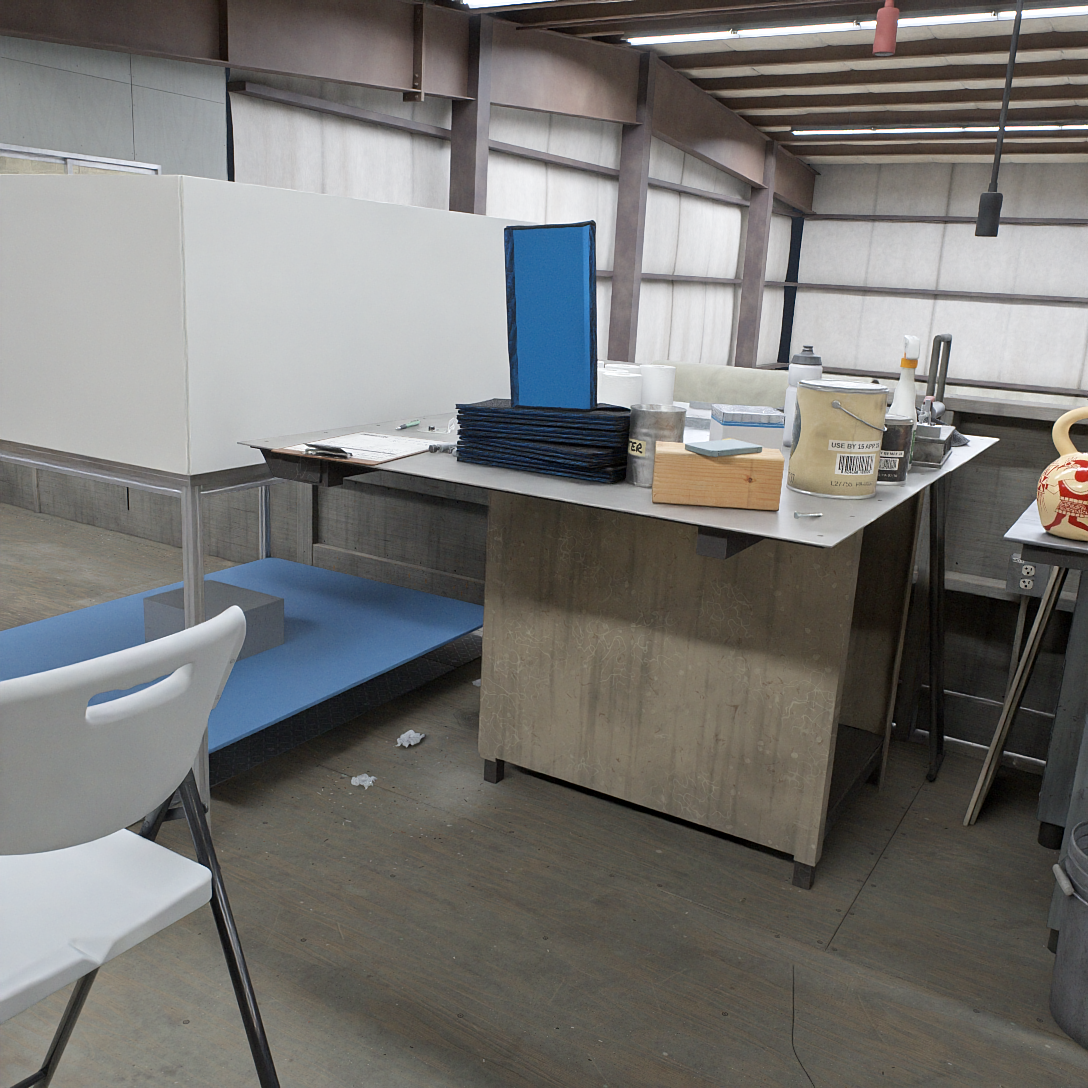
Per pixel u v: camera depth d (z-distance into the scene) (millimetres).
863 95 14009
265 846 2523
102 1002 1971
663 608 2505
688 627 2480
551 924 2280
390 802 2761
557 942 2219
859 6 9779
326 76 8251
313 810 2700
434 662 3745
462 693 3496
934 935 2314
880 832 2742
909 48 11854
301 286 2440
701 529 1656
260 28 7746
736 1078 1866
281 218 2351
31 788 934
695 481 1715
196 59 7246
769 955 2214
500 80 10342
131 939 1127
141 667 952
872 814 2834
